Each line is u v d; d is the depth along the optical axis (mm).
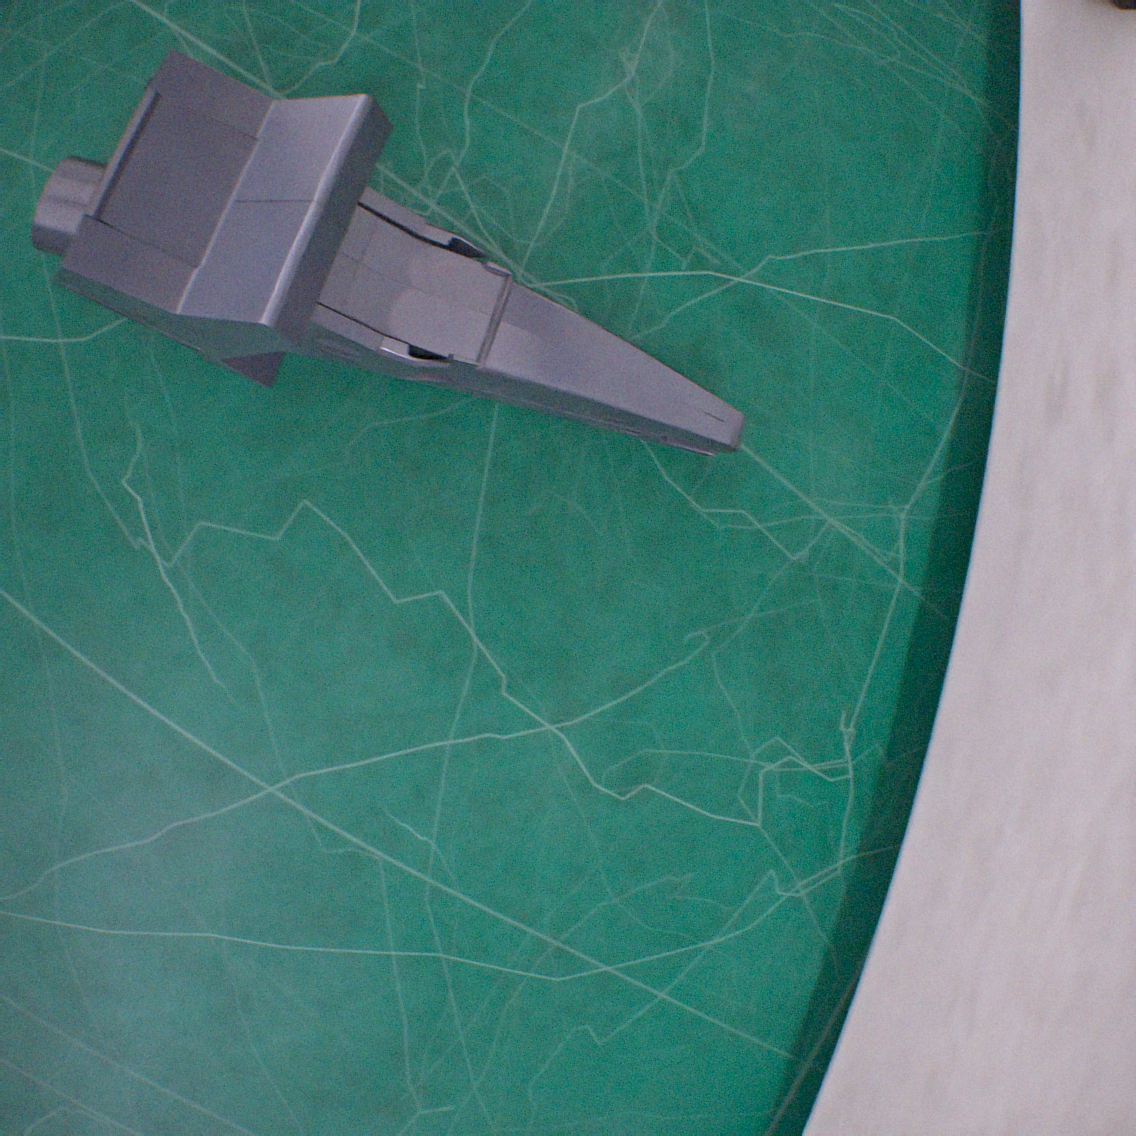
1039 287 132
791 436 140
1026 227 136
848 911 147
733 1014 142
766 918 142
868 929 149
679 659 136
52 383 108
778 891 143
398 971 125
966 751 128
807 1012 146
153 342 112
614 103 130
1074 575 116
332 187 86
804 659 142
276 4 114
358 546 122
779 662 141
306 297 88
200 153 86
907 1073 118
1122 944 92
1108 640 108
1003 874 114
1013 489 131
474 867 128
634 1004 136
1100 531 113
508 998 130
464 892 128
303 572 120
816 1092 148
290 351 114
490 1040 129
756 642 140
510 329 108
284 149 88
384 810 124
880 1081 122
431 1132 127
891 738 148
